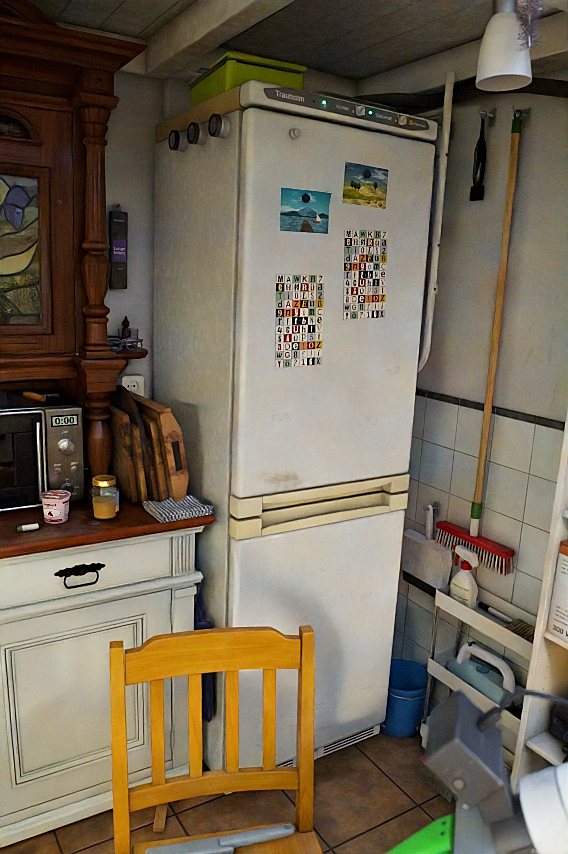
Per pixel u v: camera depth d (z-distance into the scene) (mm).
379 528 2024
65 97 1628
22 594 1584
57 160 1656
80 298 1760
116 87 1973
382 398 1921
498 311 1947
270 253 1630
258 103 1535
